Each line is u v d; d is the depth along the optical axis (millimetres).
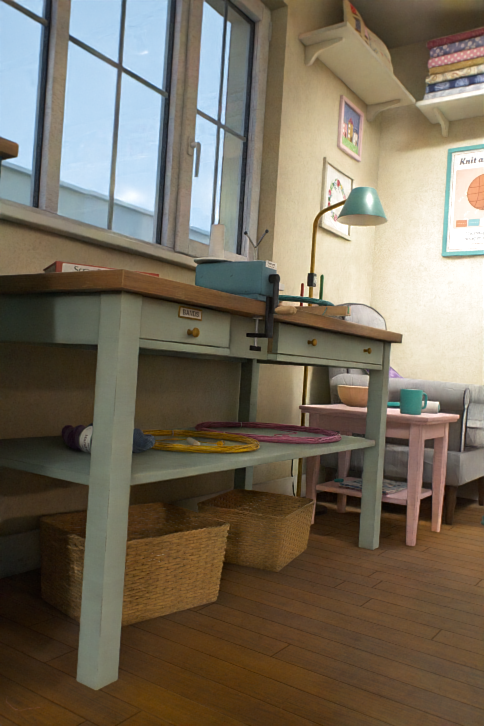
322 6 3043
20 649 1295
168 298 1245
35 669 1216
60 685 1162
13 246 1699
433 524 2548
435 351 3460
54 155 1899
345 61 3042
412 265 3552
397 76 3649
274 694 1178
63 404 1863
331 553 2137
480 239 3344
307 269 3044
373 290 3677
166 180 2345
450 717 1136
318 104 3056
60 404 1854
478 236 3350
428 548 2279
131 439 1194
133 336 1185
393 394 2799
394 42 3604
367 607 1655
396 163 3630
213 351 1402
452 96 3195
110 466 1154
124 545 1192
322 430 2285
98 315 1196
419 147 3558
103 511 1158
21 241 1718
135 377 1195
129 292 1172
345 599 1704
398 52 3651
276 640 1416
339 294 3344
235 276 1521
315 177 3066
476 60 3155
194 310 1337
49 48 1897
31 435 1775
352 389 2634
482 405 3134
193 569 1561
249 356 1576
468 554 2232
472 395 3152
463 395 2640
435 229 3488
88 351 1933
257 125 2746
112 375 1160
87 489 1956
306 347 1755
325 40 2863
